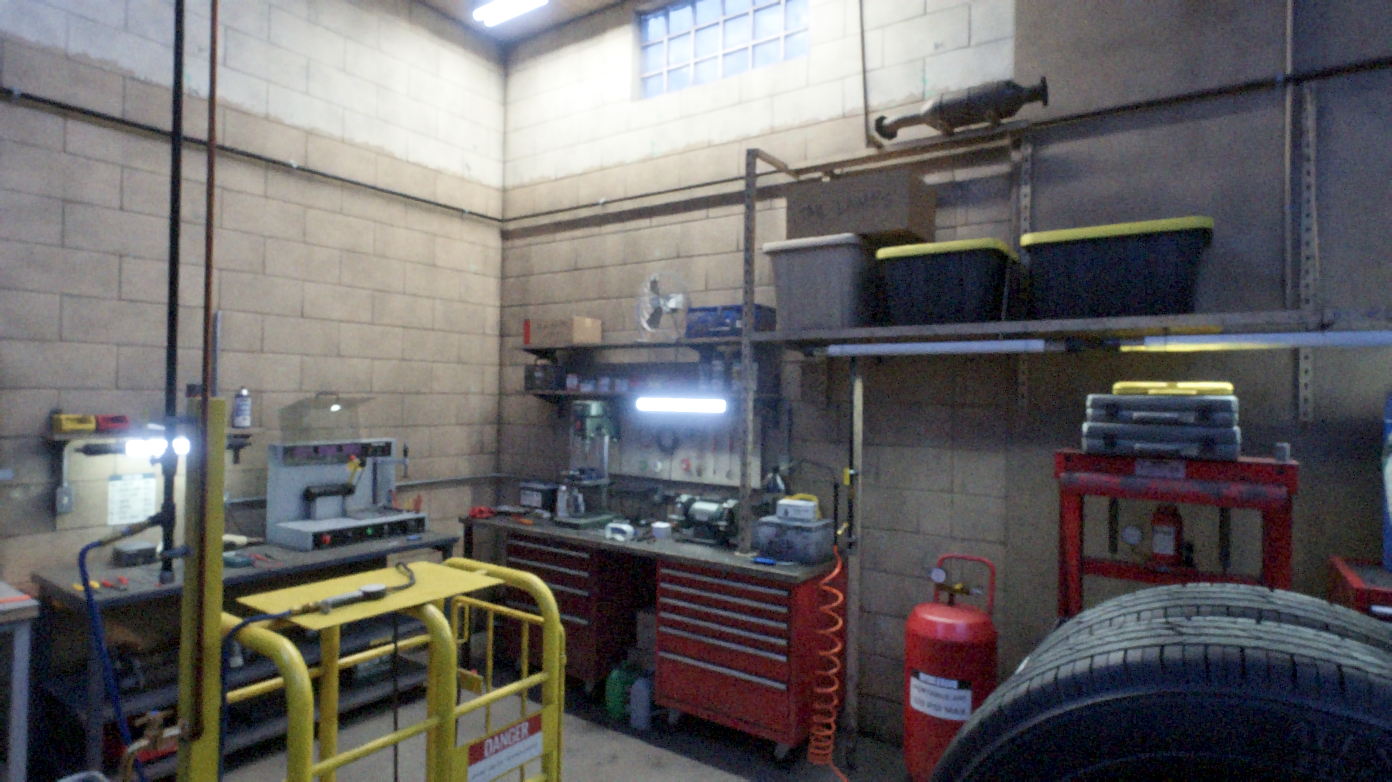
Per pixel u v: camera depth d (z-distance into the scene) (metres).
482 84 4.923
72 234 3.144
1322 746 0.566
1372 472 2.490
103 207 3.234
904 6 3.466
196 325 3.536
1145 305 2.521
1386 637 0.797
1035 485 3.092
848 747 3.206
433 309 4.627
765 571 3.138
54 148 3.092
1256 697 0.594
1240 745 0.596
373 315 4.291
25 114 3.015
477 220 4.900
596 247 4.567
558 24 4.774
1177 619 0.759
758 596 3.204
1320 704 0.574
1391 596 2.002
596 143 4.581
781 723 3.130
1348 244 2.535
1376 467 2.485
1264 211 2.669
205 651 1.648
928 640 2.765
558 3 4.516
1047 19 3.095
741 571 3.206
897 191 2.999
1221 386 2.331
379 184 4.314
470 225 4.854
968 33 3.295
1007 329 2.746
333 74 4.080
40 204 3.056
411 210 4.491
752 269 3.404
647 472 4.276
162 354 3.421
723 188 4.033
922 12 3.416
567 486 4.676
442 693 1.858
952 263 2.874
